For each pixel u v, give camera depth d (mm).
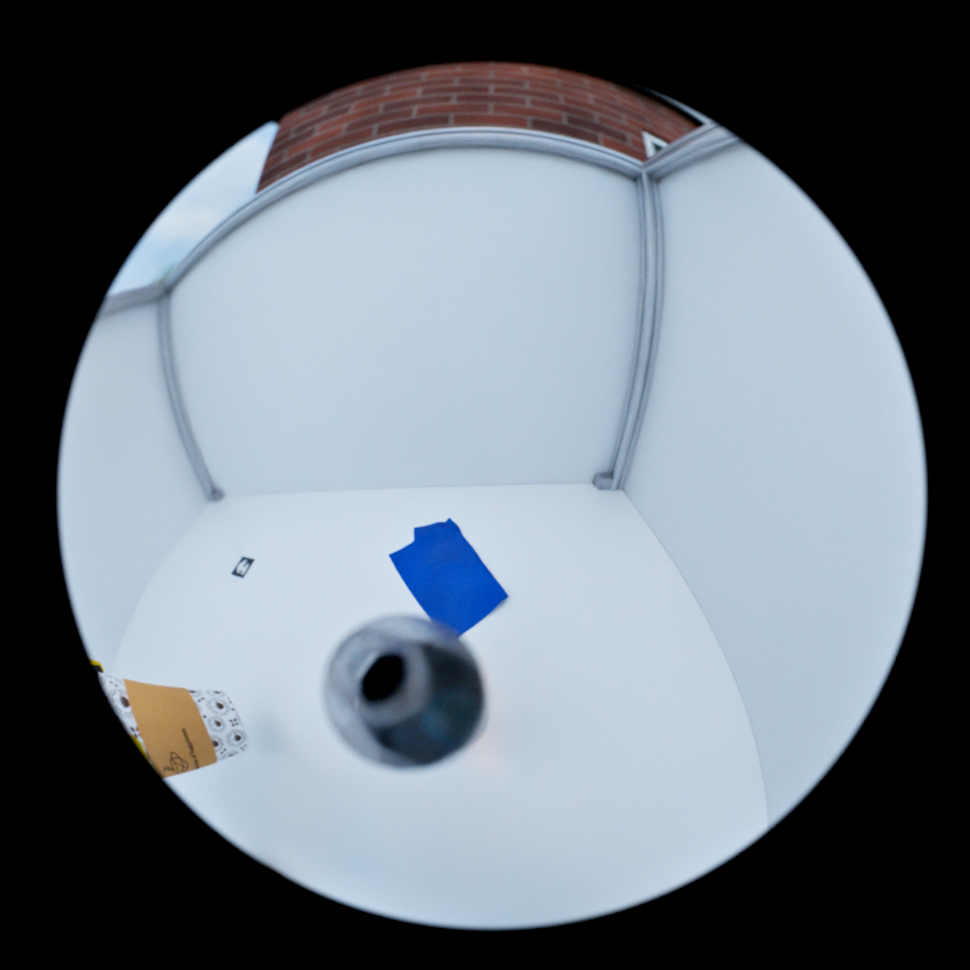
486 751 137
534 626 247
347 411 366
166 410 207
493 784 109
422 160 113
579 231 211
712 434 226
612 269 248
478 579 287
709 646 189
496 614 260
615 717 152
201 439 325
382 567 309
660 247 190
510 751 137
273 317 237
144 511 159
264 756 70
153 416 166
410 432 403
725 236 81
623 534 364
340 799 68
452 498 441
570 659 212
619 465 433
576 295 281
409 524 382
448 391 367
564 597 277
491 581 282
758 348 124
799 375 83
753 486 168
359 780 93
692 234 125
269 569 277
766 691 87
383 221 184
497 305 291
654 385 331
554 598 277
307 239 168
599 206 175
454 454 434
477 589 277
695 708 133
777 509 135
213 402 287
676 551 304
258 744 78
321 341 287
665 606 250
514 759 130
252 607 217
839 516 57
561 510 416
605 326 309
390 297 267
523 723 160
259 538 327
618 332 314
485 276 263
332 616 238
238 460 382
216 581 229
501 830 67
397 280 252
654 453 357
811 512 91
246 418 332
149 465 174
